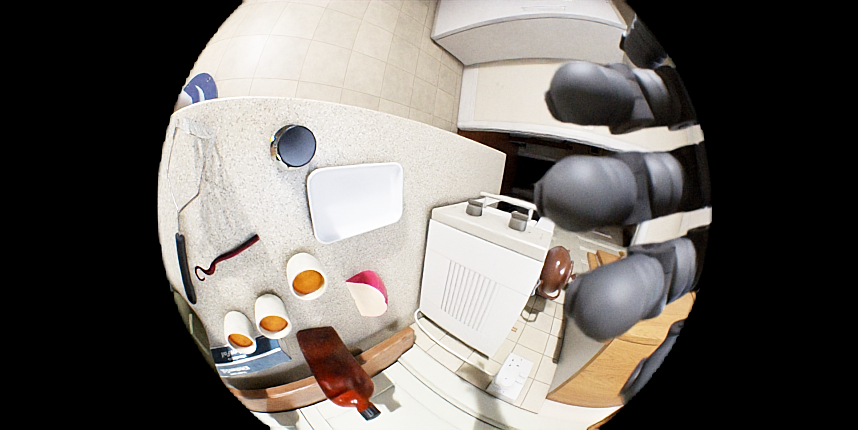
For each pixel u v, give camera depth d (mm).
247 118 121
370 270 342
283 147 116
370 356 307
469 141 503
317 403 176
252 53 361
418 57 1234
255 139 140
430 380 320
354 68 902
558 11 492
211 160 93
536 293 726
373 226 304
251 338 110
